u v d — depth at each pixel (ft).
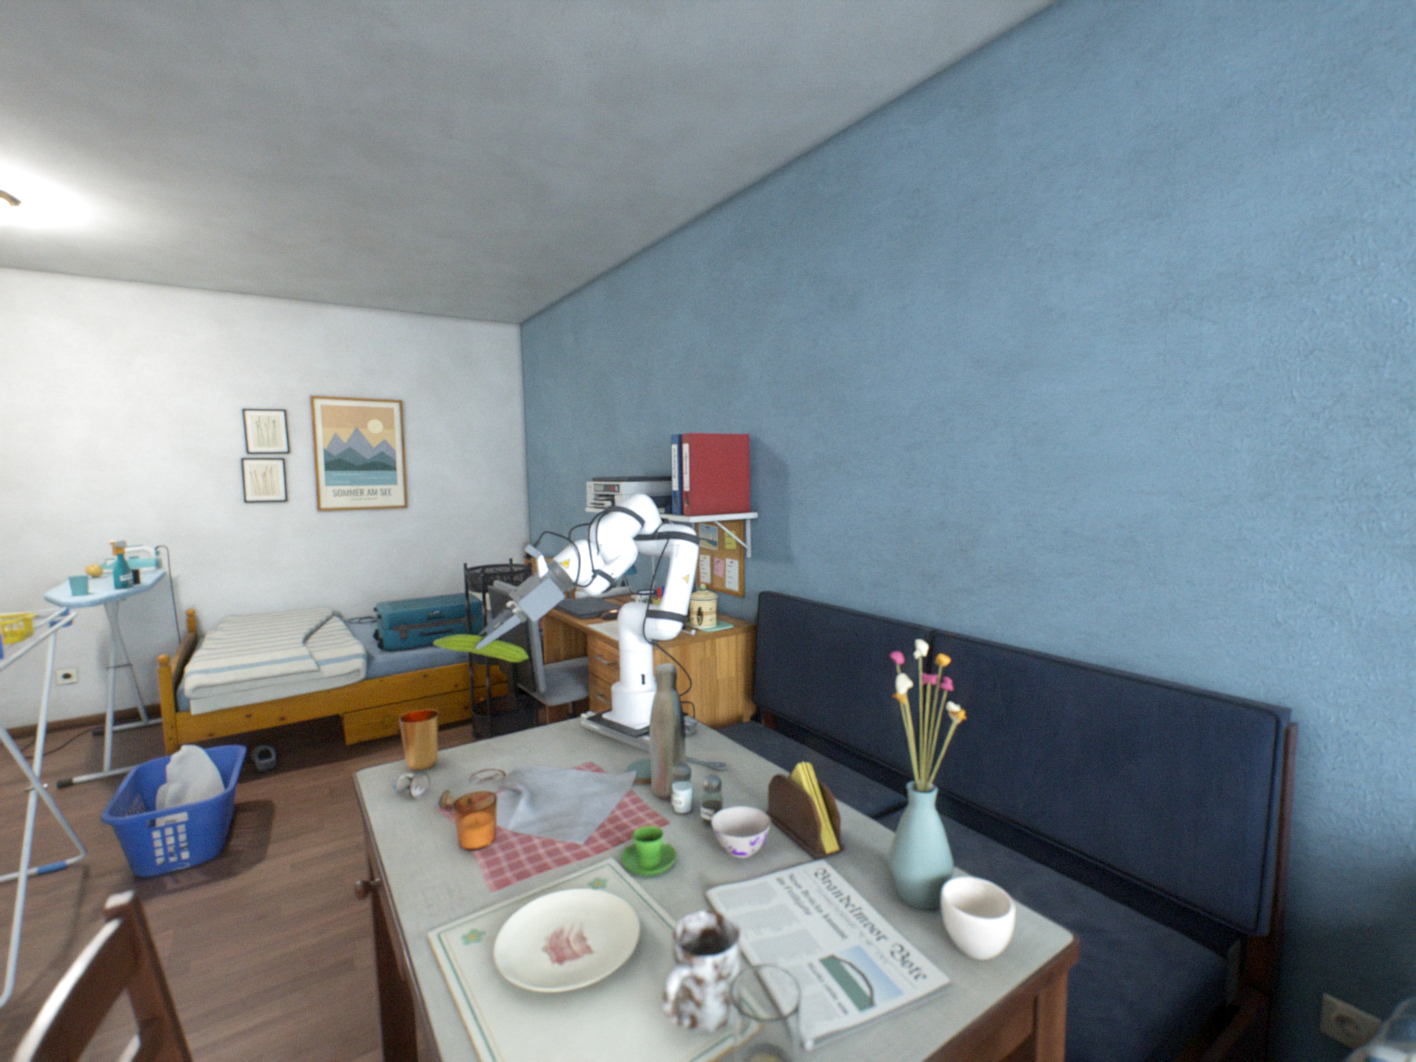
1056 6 5.134
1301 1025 4.300
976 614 6.093
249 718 9.972
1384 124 3.709
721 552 9.444
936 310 6.225
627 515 4.952
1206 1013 3.986
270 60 5.688
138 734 11.617
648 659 5.170
